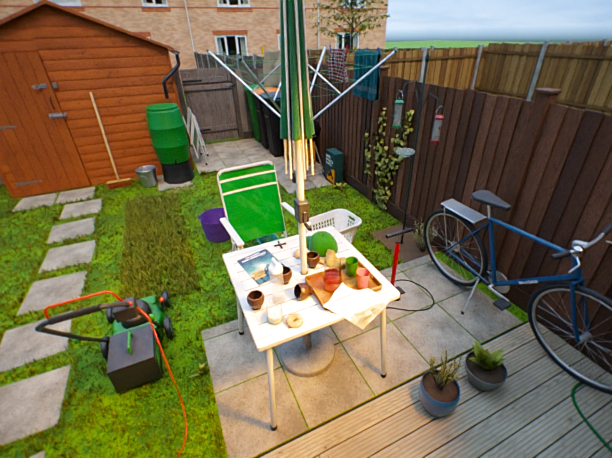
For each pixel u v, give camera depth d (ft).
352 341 7.784
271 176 8.974
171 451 5.813
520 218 8.049
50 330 4.725
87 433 6.098
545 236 7.584
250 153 19.878
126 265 10.361
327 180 16.067
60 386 6.909
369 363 7.265
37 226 12.727
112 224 12.638
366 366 7.201
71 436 6.057
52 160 14.791
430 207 10.874
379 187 13.192
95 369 7.183
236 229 8.849
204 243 11.492
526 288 8.331
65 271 10.280
